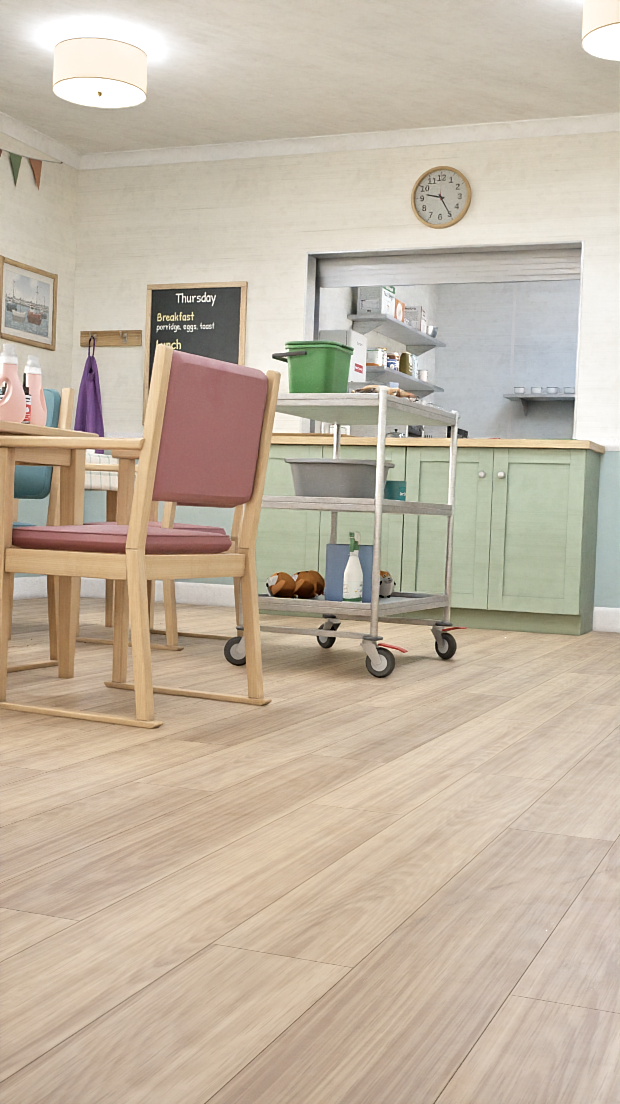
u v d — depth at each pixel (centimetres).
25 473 422.5
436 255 695.8
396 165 688.5
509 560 625.1
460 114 651.4
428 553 639.8
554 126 655.0
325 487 438.0
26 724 306.7
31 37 567.2
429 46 560.0
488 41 551.6
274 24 541.6
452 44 556.6
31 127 701.6
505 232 667.5
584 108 634.8
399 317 877.3
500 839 212.0
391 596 501.9
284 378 713.3
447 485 635.9
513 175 665.7
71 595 390.9
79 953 150.0
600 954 156.6
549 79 595.6
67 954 149.5
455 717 343.5
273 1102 113.8
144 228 743.9
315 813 225.7
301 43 562.1
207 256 729.5
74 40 552.0
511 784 257.4
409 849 203.3
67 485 389.9
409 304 965.3
